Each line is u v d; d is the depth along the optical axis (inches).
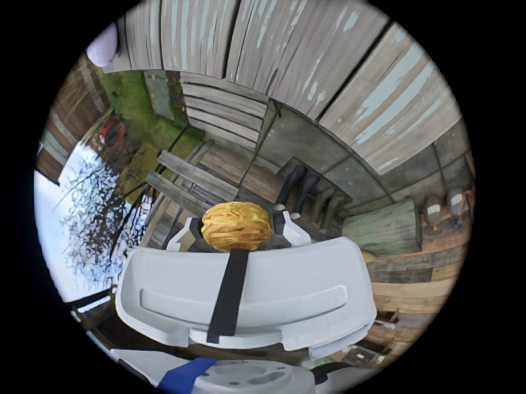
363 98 2.53
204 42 2.58
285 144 40.92
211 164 50.87
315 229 53.39
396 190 29.46
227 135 21.58
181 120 49.99
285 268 3.10
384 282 28.92
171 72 28.20
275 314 2.22
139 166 81.40
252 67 3.28
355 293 2.14
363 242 39.68
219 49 2.84
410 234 20.91
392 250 29.24
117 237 56.99
